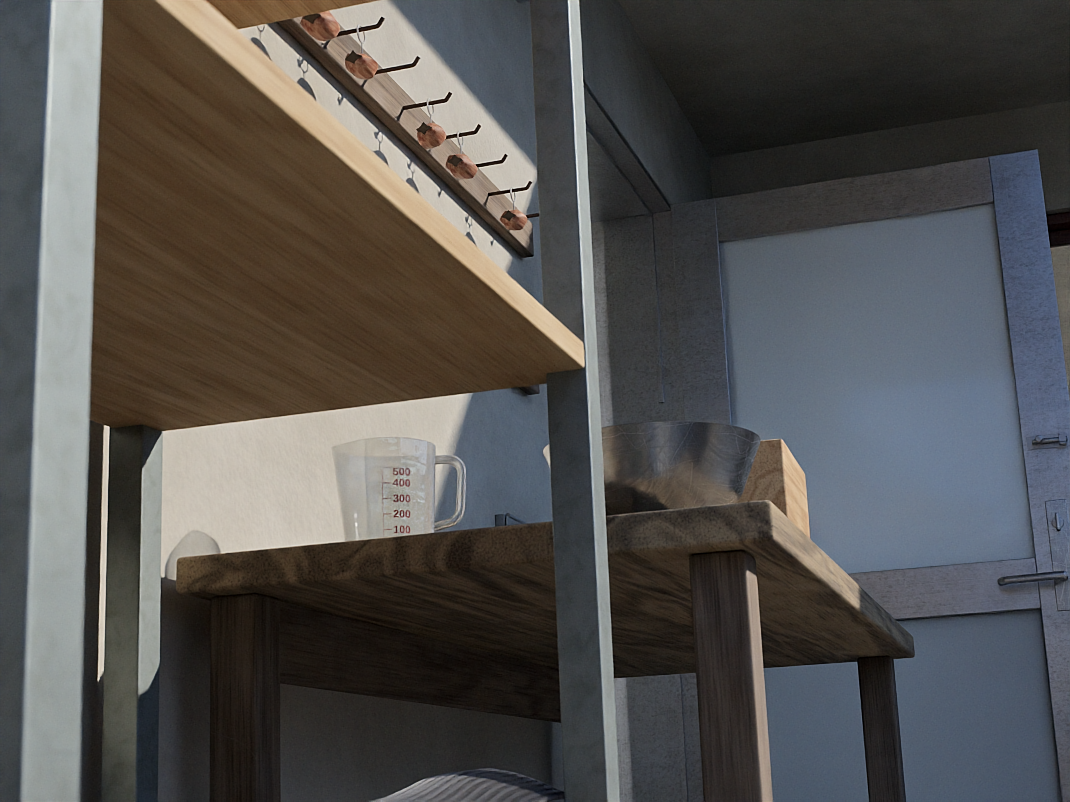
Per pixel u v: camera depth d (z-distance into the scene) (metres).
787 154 4.511
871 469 3.634
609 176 3.733
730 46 3.918
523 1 2.889
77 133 0.616
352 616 1.701
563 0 1.370
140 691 1.354
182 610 1.542
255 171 0.876
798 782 3.531
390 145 2.206
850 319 3.726
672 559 1.405
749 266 3.832
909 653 2.405
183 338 1.168
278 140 0.838
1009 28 3.877
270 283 1.058
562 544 1.262
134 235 0.962
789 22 3.808
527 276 2.750
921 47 3.959
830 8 3.748
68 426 0.589
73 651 0.575
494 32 2.729
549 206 1.331
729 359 3.797
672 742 3.668
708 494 1.442
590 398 1.288
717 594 1.362
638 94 3.769
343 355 1.227
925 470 3.595
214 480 1.631
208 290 1.066
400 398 1.357
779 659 2.398
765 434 3.729
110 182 0.883
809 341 3.745
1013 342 3.580
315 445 1.869
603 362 3.927
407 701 2.041
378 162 0.916
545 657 2.220
